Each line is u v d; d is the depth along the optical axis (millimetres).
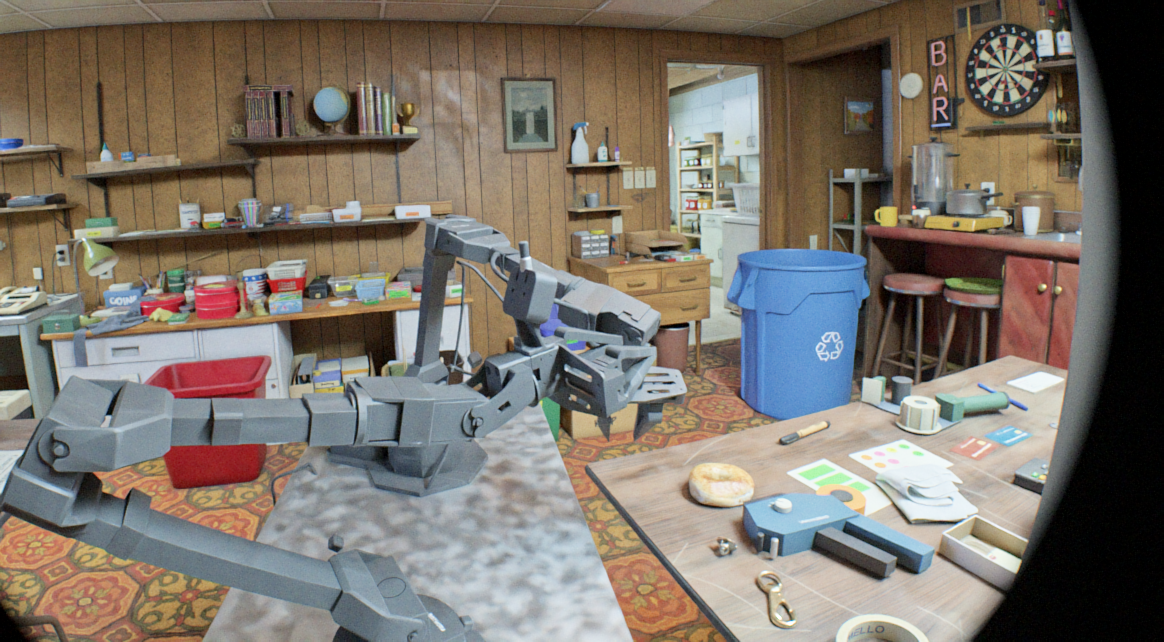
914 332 2853
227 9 2721
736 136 5545
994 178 2445
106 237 2541
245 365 2468
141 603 1465
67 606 1397
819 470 824
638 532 727
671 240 3515
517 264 760
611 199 3569
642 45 3535
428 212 2951
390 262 3231
